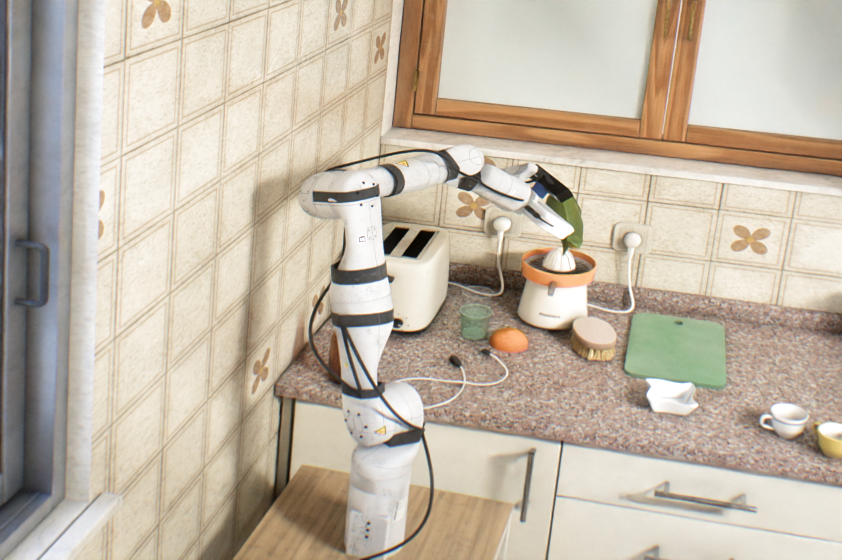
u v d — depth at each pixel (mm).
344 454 2100
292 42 1904
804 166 2505
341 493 1925
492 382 2130
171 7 1438
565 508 2035
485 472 2051
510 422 1999
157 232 1494
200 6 1523
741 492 1963
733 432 2003
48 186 1299
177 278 1579
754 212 2455
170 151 1497
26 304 1304
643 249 2510
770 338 2403
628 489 2003
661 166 2483
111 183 1349
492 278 2582
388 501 1737
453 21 2615
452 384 2113
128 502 1527
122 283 1415
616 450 1993
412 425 1712
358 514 1744
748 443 1969
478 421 2010
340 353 1733
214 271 1710
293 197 2029
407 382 2109
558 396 2093
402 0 2598
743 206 2457
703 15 2487
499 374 2164
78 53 1292
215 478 1845
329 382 2090
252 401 1971
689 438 1973
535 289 2375
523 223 2562
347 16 2193
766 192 2441
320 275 2269
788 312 2464
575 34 2565
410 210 2609
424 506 1903
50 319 1334
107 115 1315
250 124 1769
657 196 2490
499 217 2555
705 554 2000
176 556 1726
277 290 2017
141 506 1571
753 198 2449
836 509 1936
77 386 1382
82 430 1393
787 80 2494
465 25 2611
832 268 2446
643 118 2557
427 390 2084
